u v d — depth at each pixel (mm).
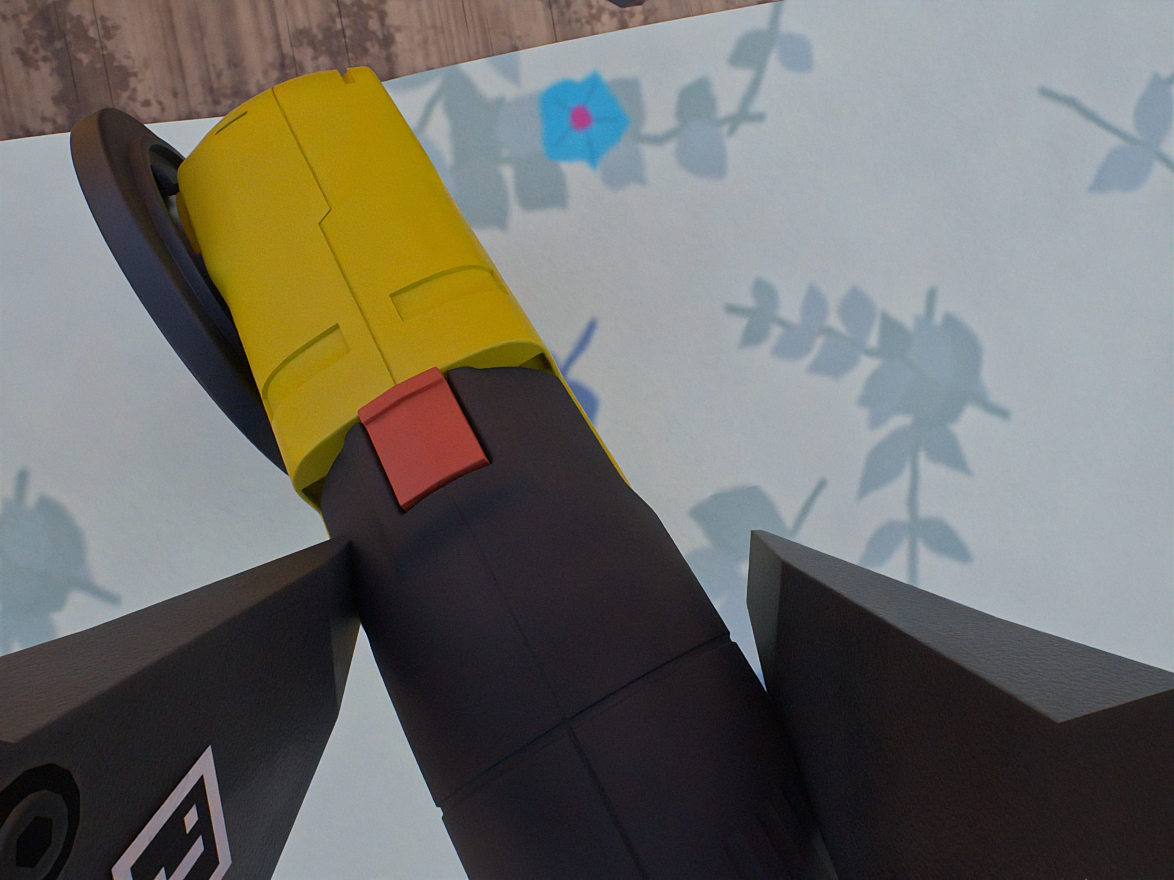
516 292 205
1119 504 218
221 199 129
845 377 212
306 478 105
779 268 210
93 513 198
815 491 212
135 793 60
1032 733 55
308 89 137
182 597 78
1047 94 215
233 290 121
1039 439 216
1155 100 217
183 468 200
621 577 91
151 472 199
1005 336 215
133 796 60
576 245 206
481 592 89
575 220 206
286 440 106
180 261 125
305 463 103
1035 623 216
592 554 91
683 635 90
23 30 197
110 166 123
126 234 119
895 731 71
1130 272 217
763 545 101
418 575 92
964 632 69
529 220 205
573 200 206
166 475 200
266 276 118
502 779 84
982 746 60
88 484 198
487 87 204
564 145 206
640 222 208
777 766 87
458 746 87
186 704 66
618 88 207
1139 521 218
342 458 104
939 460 214
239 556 201
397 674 94
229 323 127
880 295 212
